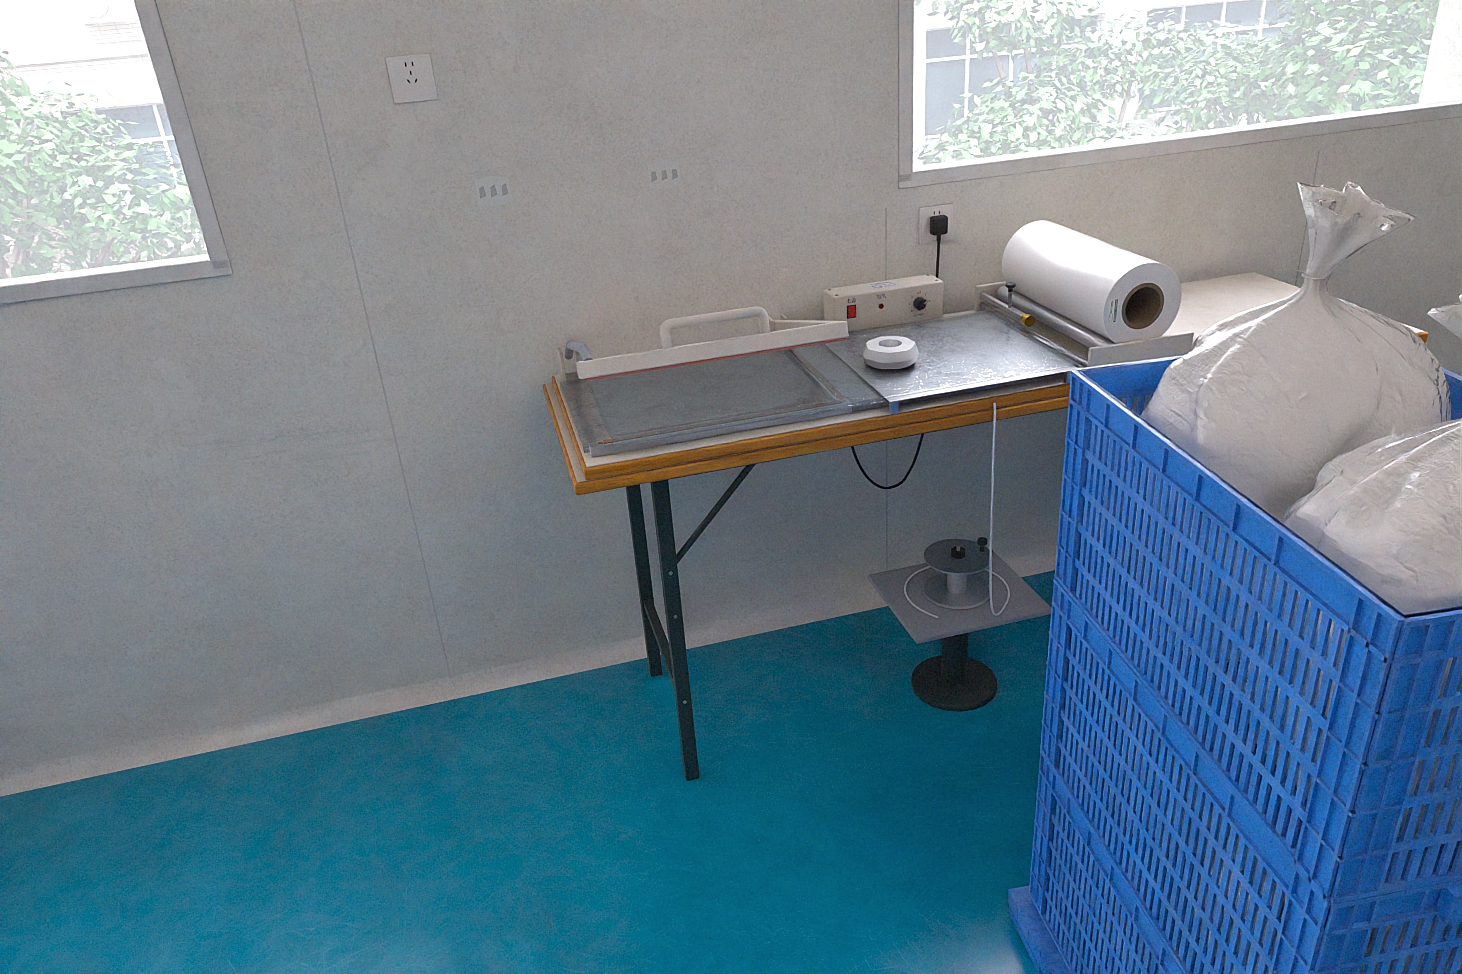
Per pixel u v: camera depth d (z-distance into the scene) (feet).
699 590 8.777
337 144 6.657
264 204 6.691
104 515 7.243
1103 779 4.892
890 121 7.530
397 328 7.232
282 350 7.094
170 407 7.059
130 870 7.018
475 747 7.894
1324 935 3.387
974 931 6.129
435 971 6.139
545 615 8.490
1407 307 9.495
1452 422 3.329
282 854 7.053
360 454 7.535
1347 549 3.268
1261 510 3.427
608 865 6.770
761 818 7.045
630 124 7.071
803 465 8.534
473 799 7.398
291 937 6.431
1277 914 3.638
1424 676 2.960
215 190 6.585
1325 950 3.413
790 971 5.974
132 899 6.790
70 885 6.935
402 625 8.192
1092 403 4.501
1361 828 3.202
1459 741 3.112
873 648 8.660
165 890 6.840
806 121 7.373
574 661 8.707
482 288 7.270
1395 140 8.716
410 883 6.750
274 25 6.298
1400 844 3.264
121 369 6.879
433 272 7.139
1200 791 4.033
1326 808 3.264
